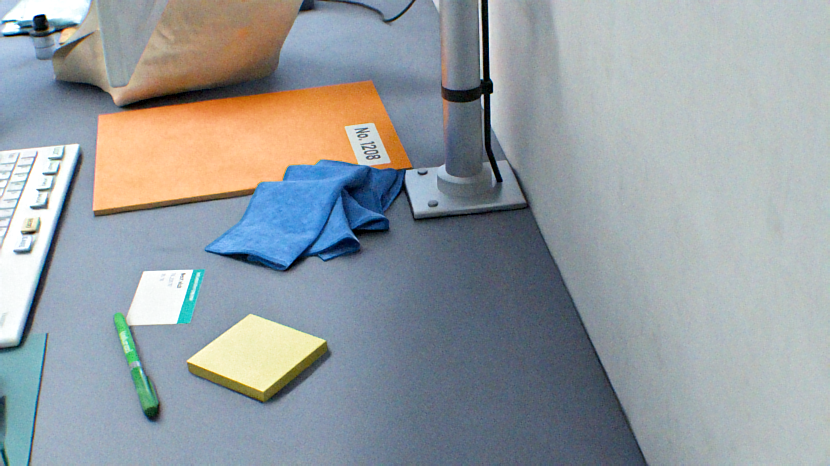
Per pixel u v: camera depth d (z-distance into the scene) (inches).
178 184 46.64
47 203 45.28
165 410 34.64
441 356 36.47
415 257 41.59
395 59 57.71
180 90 54.24
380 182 45.75
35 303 39.95
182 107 53.21
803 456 21.24
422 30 61.06
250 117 51.90
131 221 44.69
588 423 33.40
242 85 55.72
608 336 34.83
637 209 30.44
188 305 39.46
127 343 36.90
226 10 53.06
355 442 33.10
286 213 43.30
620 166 31.60
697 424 27.29
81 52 54.77
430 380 35.45
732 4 22.37
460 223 43.53
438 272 40.68
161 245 43.02
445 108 43.48
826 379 19.95
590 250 35.93
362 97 53.25
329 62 57.74
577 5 34.18
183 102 54.31
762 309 22.60
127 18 30.85
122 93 53.39
